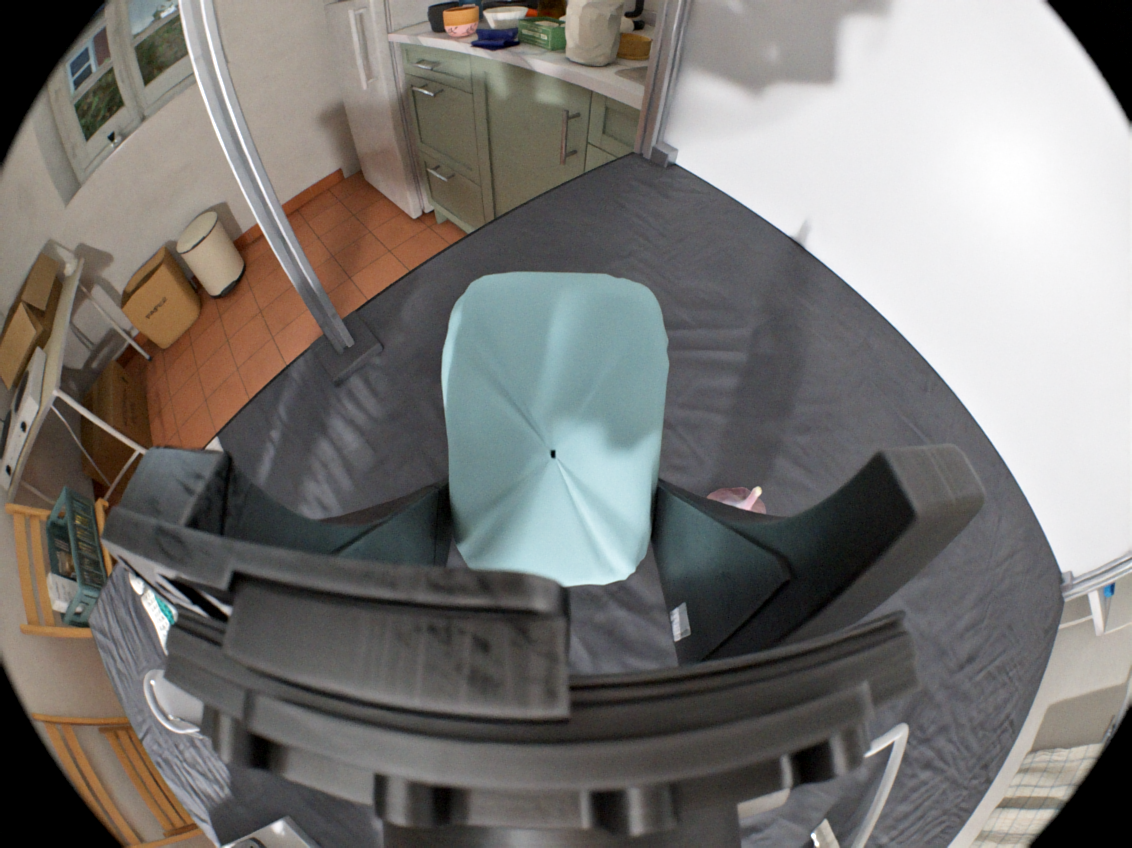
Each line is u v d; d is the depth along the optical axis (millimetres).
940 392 412
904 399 400
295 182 1600
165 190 984
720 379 390
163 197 997
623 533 132
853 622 62
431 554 118
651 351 119
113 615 214
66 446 776
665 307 423
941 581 308
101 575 487
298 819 176
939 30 137
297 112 1302
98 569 486
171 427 1175
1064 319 208
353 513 89
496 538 131
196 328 1383
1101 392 177
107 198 691
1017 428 336
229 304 1443
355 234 1624
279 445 334
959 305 345
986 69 125
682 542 112
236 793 168
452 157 1185
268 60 951
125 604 227
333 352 365
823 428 376
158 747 155
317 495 319
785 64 317
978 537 328
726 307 430
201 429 1189
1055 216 160
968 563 315
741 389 388
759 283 451
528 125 852
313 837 169
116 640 201
